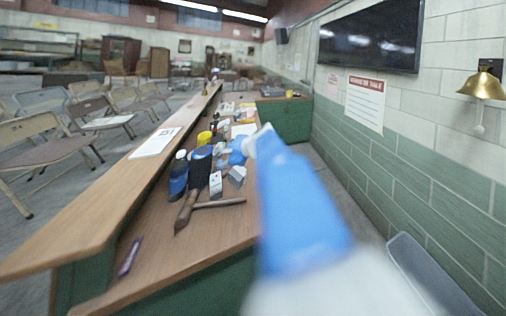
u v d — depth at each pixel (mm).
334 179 1515
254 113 1341
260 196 133
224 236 417
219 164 412
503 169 600
